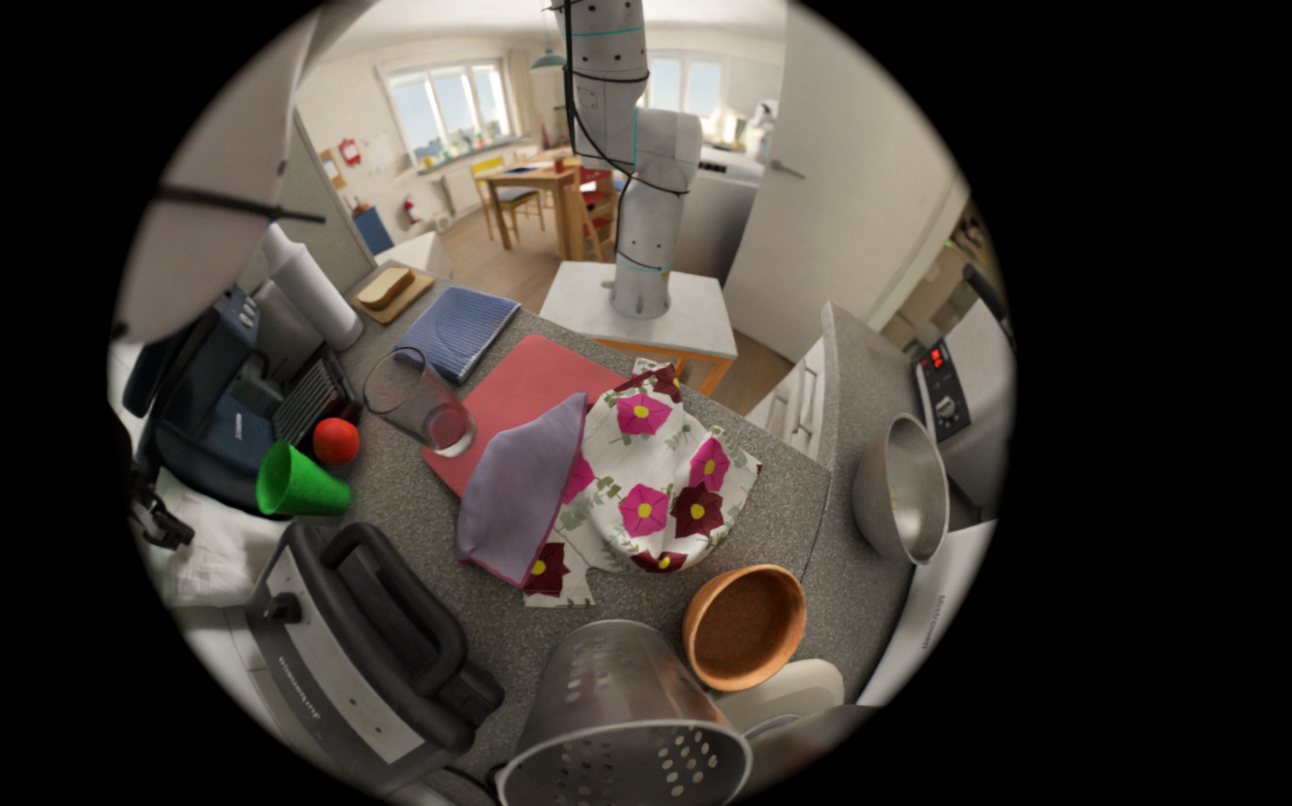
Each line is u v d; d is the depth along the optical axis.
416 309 0.420
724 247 1.229
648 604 0.172
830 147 0.395
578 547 0.205
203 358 0.093
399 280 0.429
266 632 0.063
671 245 0.426
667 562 0.170
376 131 1.458
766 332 1.308
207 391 0.103
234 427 0.168
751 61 0.882
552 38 1.622
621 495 0.218
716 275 1.411
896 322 0.702
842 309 0.332
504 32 1.243
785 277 0.994
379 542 0.140
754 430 0.244
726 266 1.346
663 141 0.257
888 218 0.385
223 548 0.090
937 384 0.145
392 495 0.245
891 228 0.399
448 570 0.201
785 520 0.186
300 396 0.274
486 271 2.077
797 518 0.184
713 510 0.205
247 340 0.135
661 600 0.172
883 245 0.477
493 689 0.115
